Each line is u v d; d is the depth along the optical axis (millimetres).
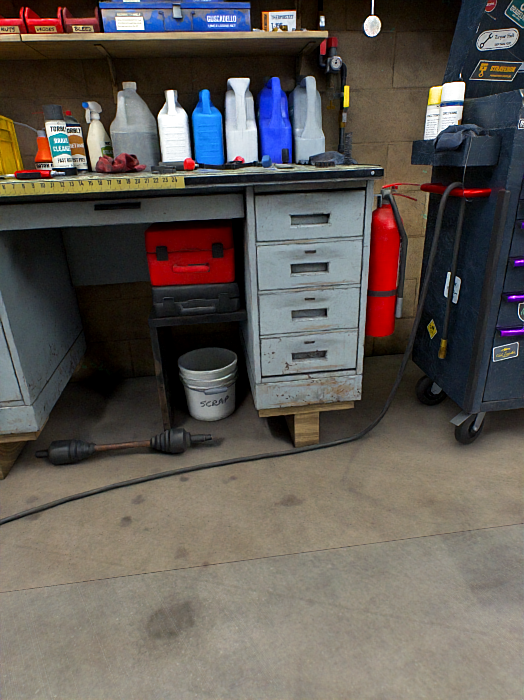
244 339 1818
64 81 1707
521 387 1494
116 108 1763
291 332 1439
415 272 2193
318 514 1339
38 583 1154
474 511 1328
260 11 1700
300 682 917
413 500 1379
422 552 1200
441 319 1626
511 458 1546
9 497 1456
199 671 943
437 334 1664
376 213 1418
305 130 1657
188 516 1351
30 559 1225
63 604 1097
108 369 2186
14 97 1708
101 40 1428
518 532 1251
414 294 2238
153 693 907
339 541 1244
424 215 2091
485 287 1341
